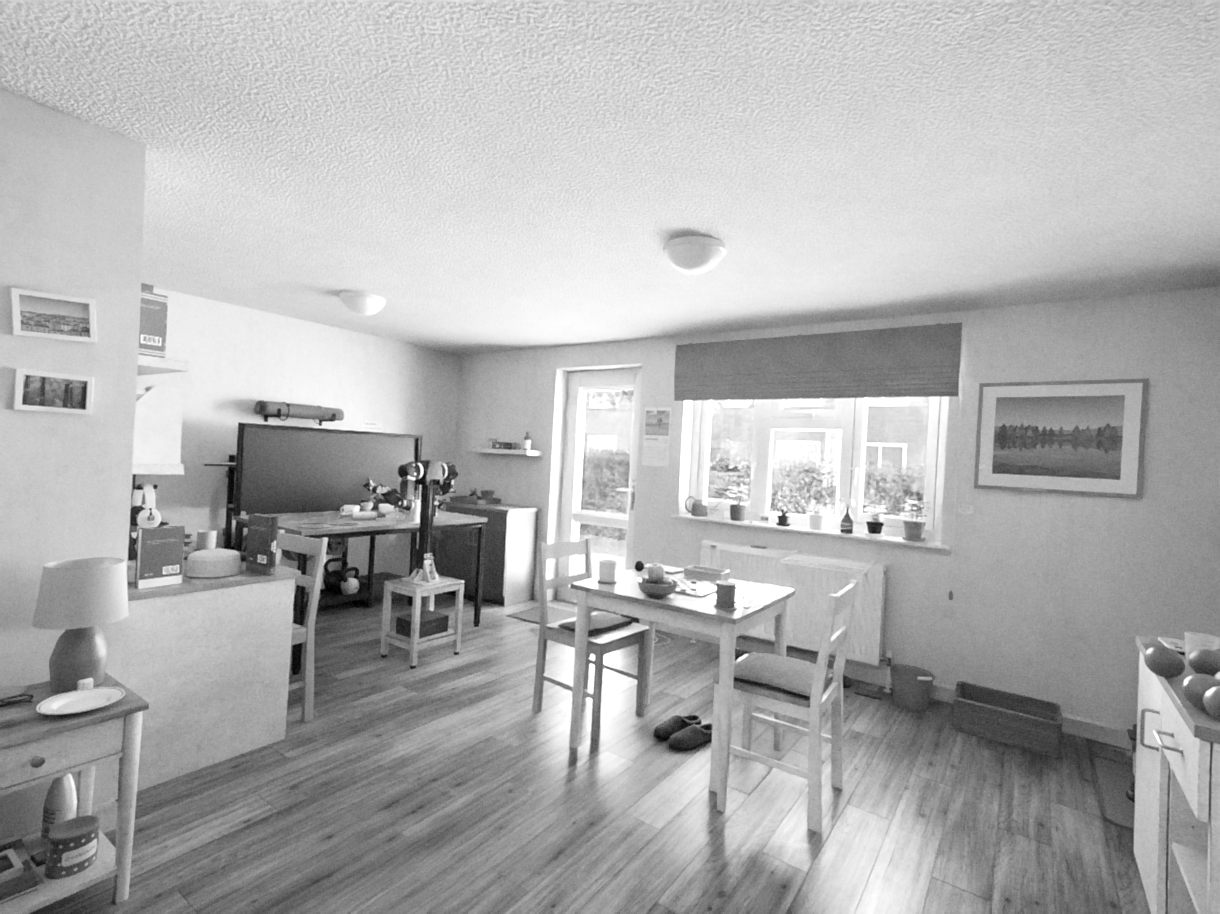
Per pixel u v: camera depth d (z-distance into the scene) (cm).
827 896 186.6
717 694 240.3
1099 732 310.0
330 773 240.2
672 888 185.9
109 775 202.3
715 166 193.8
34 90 175.2
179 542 234.7
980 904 188.0
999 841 220.3
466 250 287.5
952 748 290.9
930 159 184.1
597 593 260.2
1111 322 312.7
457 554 540.1
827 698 234.3
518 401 555.9
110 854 176.7
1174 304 299.6
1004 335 338.6
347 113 175.1
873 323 378.2
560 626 301.0
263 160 207.7
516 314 414.9
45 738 157.3
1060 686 320.3
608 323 427.7
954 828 226.2
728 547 415.7
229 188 232.8
